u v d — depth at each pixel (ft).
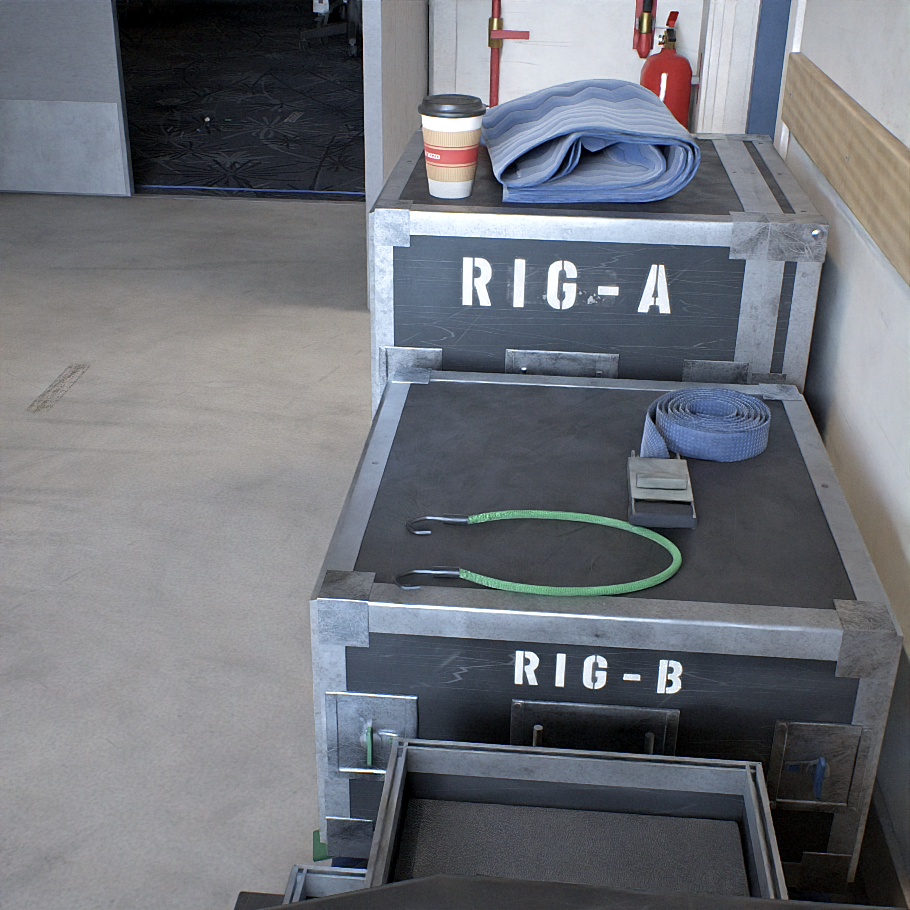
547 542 3.908
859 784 3.696
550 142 5.728
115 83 12.520
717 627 3.512
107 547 6.587
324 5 24.244
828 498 4.188
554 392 4.987
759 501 4.174
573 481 4.288
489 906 0.450
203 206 12.802
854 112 5.137
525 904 0.451
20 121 12.771
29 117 12.745
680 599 3.621
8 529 6.745
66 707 5.365
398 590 3.635
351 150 15.245
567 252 5.240
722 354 5.375
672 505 3.946
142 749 5.123
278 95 18.525
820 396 5.806
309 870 3.559
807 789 3.729
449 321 5.421
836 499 4.182
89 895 4.409
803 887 3.893
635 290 5.286
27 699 5.412
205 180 13.792
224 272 10.840
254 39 23.809
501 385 5.045
